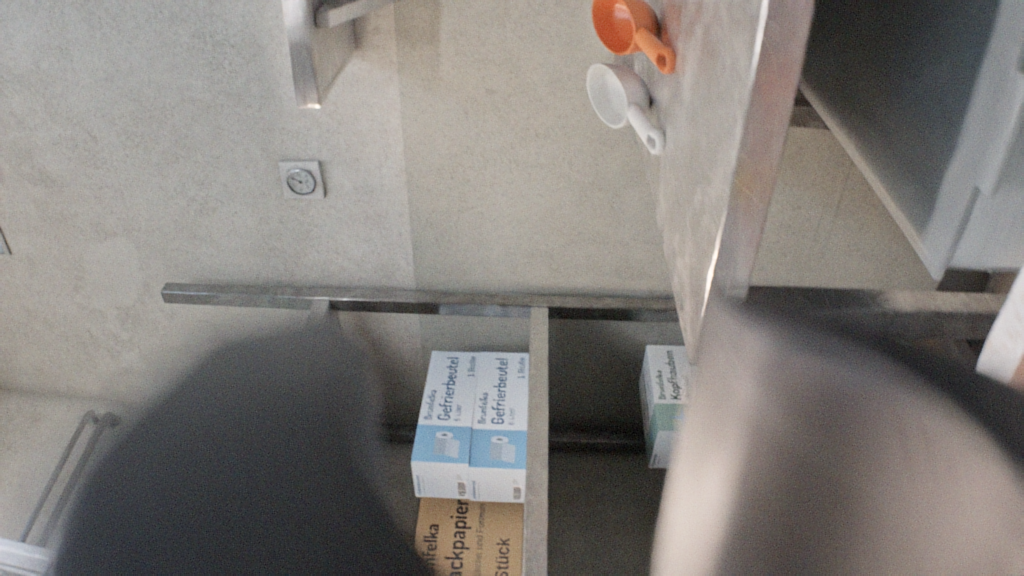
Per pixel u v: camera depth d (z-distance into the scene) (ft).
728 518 0.279
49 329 5.147
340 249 4.551
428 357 5.143
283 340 0.244
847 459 0.212
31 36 3.583
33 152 4.100
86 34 3.597
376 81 3.812
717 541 0.288
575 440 5.371
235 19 3.577
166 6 3.514
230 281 4.752
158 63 3.732
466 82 3.806
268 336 0.252
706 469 0.311
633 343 4.992
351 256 4.584
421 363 5.185
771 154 1.794
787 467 0.242
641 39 2.791
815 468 0.228
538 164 4.118
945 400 0.173
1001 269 2.129
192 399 0.185
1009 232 2.018
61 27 3.559
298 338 0.245
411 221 4.398
